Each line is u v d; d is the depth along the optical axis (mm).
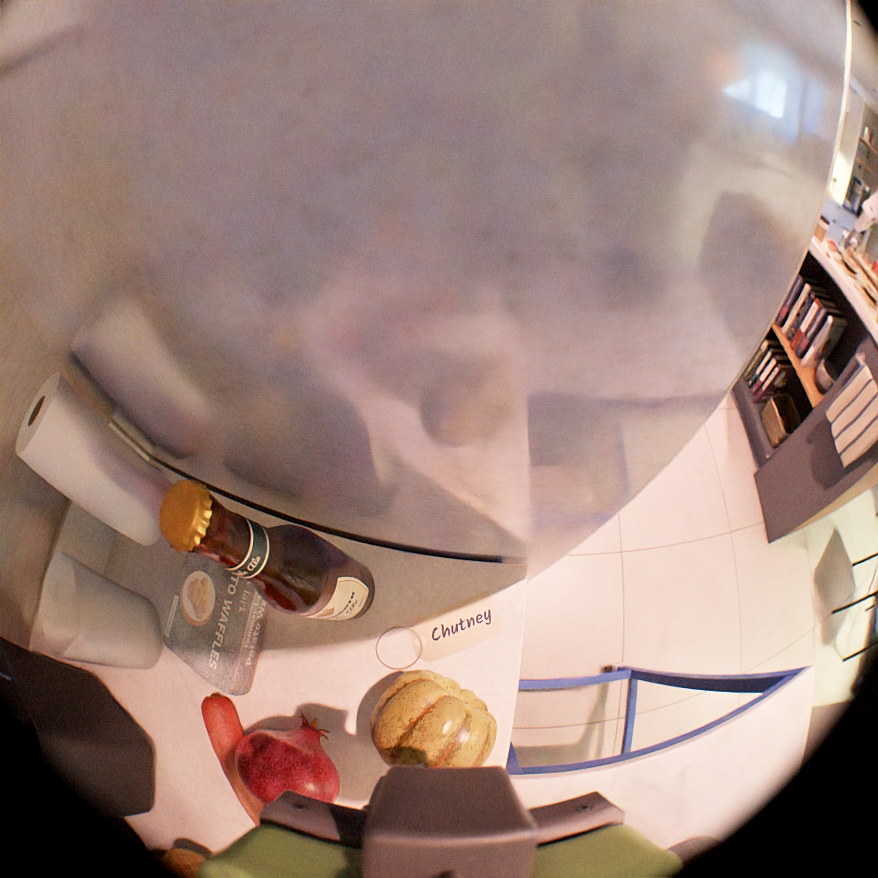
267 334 87
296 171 52
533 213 51
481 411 94
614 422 87
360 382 95
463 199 52
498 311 67
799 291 658
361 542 291
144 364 128
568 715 563
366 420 110
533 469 116
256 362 99
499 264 59
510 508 152
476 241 57
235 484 265
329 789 94
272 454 163
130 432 305
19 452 119
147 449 342
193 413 154
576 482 120
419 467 131
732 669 408
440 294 67
